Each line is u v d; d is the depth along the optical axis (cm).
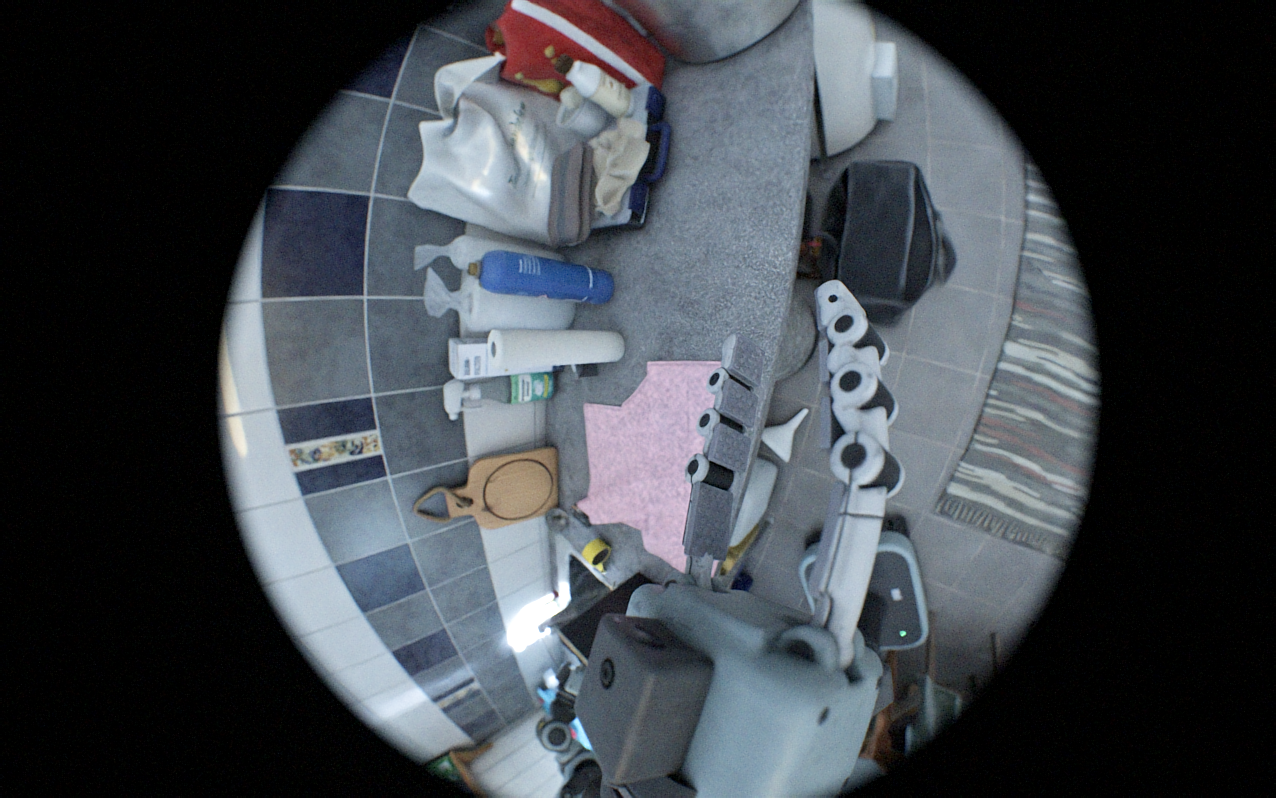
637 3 23.4
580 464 72.5
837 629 5.5
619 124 40.9
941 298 79.3
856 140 80.4
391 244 40.7
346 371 40.2
